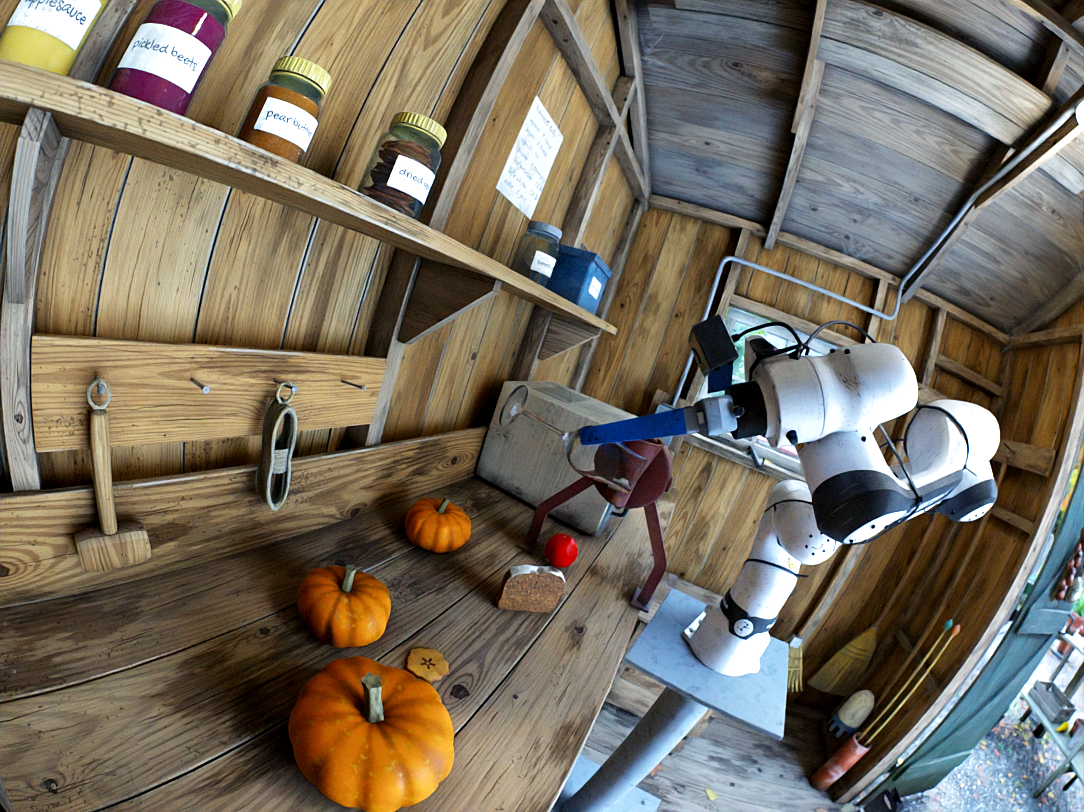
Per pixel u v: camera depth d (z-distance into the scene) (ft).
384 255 2.112
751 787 2.943
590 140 3.724
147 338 1.062
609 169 4.402
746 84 3.236
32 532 0.506
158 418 1.017
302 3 1.011
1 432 0.475
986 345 3.638
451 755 0.843
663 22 2.667
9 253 0.317
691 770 3.260
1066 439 1.858
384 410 2.284
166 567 1.099
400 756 0.732
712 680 1.904
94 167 0.637
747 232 4.932
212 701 0.750
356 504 2.230
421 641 1.533
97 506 0.735
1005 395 3.347
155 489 1.037
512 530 2.865
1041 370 2.627
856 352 1.079
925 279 3.664
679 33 3.057
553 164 3.309
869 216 3.738
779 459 4.944
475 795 0.868
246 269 1.400
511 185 2.903
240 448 1.627
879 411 1.020
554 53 2.621
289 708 0.912
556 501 2.625
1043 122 1.062
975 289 3.353
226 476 1.359
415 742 0.795
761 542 2.180
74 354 0.663
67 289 0.689
